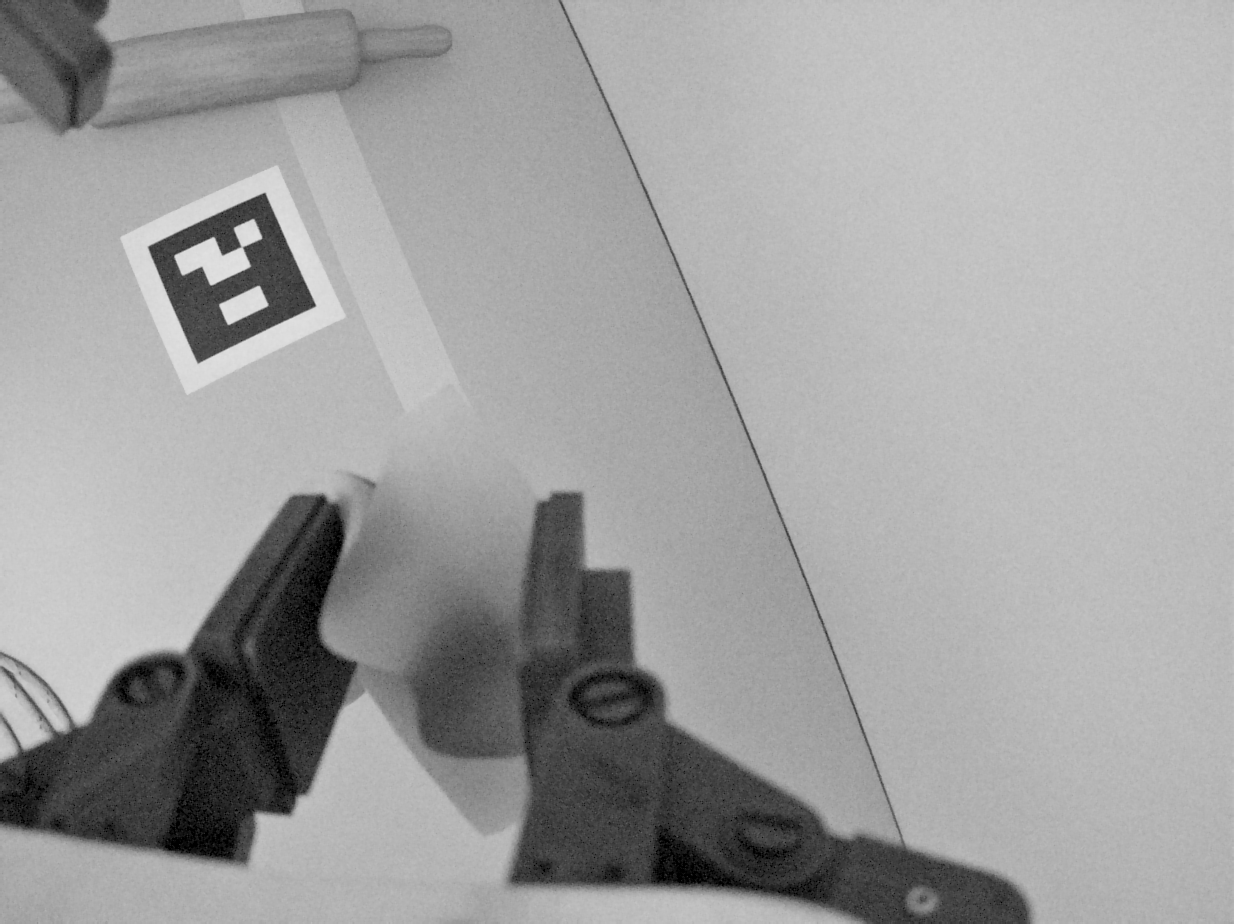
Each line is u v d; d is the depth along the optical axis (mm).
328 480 137
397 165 393
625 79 411
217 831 88
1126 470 249
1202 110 173
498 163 413
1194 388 213
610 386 436
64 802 65
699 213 411
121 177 339
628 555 439
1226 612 230
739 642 465
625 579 114
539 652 89
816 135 311
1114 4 180
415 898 53
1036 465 286
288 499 119
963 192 261
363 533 116
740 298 414
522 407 417
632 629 104
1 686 313
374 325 389
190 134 352
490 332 411
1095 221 220
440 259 402
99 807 65
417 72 396
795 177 334
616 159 439
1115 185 208
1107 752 306
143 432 345
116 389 340
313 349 377
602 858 65
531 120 421
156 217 346
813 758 484
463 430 135
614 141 439
